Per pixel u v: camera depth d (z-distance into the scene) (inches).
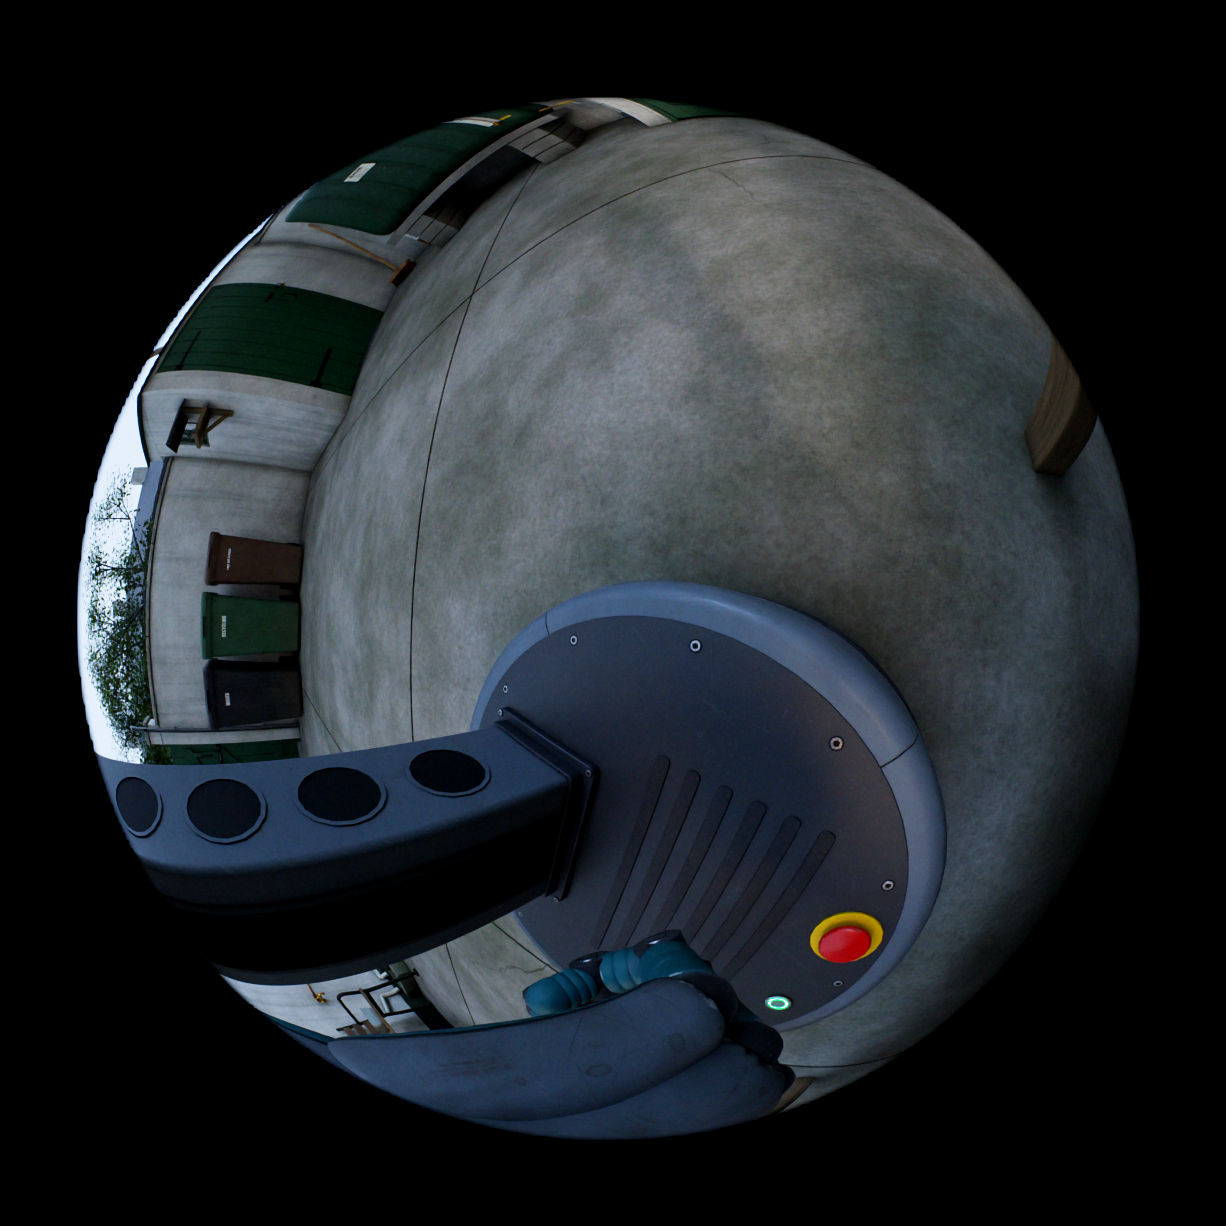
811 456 14.26
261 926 3.20
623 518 20.58
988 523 9.51
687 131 14.56
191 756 80.48
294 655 124.52
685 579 18.19
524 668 12.18
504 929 28.31
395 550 42.02
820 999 5.28
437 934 7.13
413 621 37.49
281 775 6.04
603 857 9.99
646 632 9.32
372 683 47.28
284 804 5.31
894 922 4.86
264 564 97.67
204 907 2.05
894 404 11.61
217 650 79.65
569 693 10.90
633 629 9.57
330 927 4.60
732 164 13.40
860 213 9.07
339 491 71.04
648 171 19.07
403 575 39.82
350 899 5.05
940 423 10.38
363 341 79.85
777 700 7.28
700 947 7.78
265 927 3.28
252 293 40.30
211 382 44.35
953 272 6.83
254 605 91.76
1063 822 5.03
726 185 14.51
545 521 24.54
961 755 10.00
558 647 11.21
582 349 23.12
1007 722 8.77
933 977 7.03
